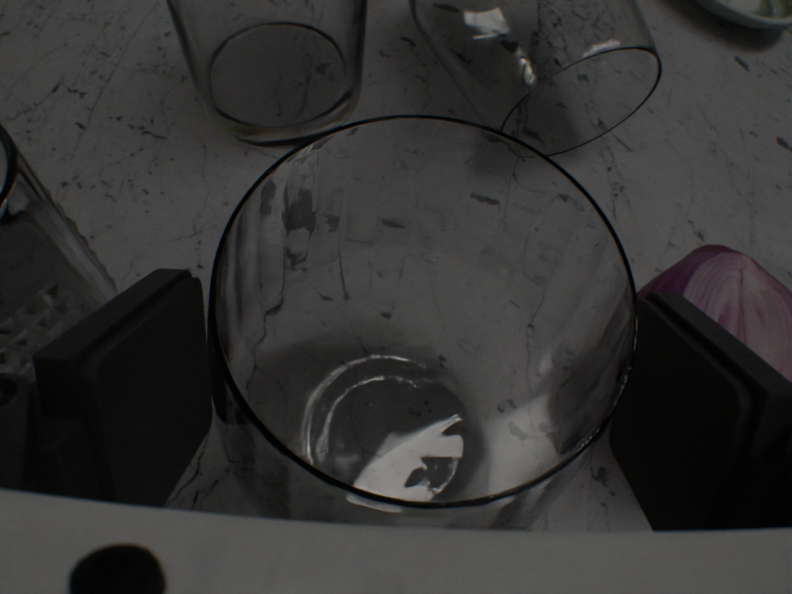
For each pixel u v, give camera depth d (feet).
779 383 0.204
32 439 0.179
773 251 0.802
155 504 0.266
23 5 0.906
